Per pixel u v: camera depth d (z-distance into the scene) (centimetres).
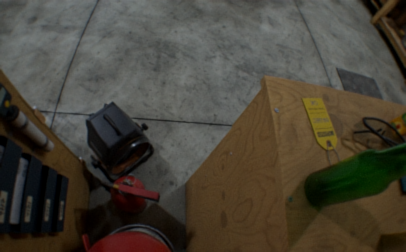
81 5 158.5
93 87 129.3
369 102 42.2
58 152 64.8
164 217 107.3
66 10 153.0
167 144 124.6
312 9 238.0
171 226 106.0
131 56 145.4
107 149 83.0
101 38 147.1
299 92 37.6
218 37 171.7
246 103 149.0
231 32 178.2
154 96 135.9
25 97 115.5
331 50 206.2
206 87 147.4
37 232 43.5
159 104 134.3
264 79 37.2
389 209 31.5
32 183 42.7
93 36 146.4
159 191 112.5
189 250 92.6
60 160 66.6
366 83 197.7
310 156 32.3
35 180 44.2
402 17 259.5
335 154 33.6
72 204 77.4
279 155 31.1
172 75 145.6
